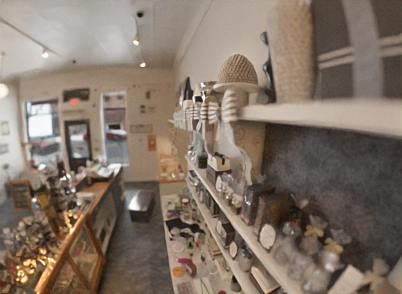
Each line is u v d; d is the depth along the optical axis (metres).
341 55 0.182
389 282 0.116
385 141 0.217
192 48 2.170
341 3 0.144
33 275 0.900
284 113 0.252
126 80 3.980
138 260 1.772
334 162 0.369
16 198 1.809
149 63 3.547
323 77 0.231
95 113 3.861
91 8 1.179
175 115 1.692
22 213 1.902
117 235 2.210
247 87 0.601
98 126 3.962
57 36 1.486
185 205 1.814
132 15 1.506
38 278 0.578
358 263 0.232
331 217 0.360
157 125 4.543
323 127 0.406
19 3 0.556
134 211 2.614
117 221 2.589
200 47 1.739
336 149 0.362
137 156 4.519
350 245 0.275
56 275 0.611
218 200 0.796
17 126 2.801
